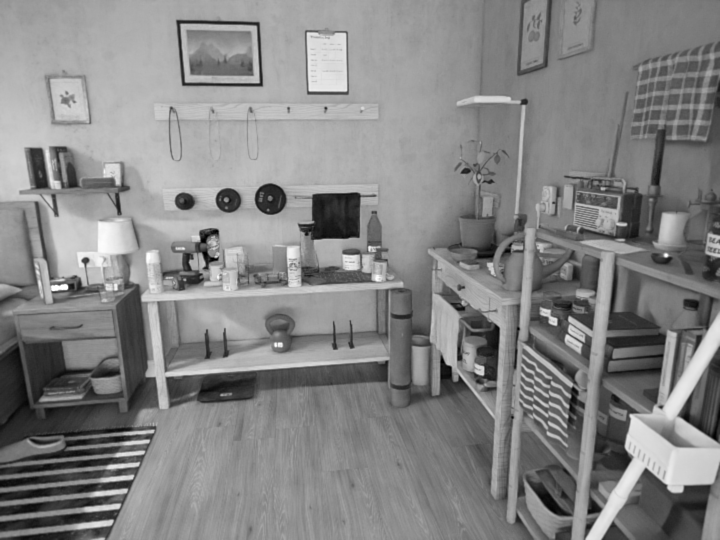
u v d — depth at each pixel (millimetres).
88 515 1793
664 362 1036
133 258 2754
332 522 1753
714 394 916
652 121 1419
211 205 2734
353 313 3024
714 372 913
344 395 2660
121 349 2423
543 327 1567
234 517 1783
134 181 2664
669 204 1473
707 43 1317
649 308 1574
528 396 1518
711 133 1317
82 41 2479
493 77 2646
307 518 1774
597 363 1201
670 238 1201
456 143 2883
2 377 2254
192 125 2645
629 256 1147
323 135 2759
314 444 2220
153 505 1848
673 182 1454
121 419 2446
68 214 2651
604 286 1157
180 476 2011
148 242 2747
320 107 2704
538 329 1551
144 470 2052
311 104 2694
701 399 952
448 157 2894
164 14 2507
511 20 2414
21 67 2464
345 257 2810
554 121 2074
